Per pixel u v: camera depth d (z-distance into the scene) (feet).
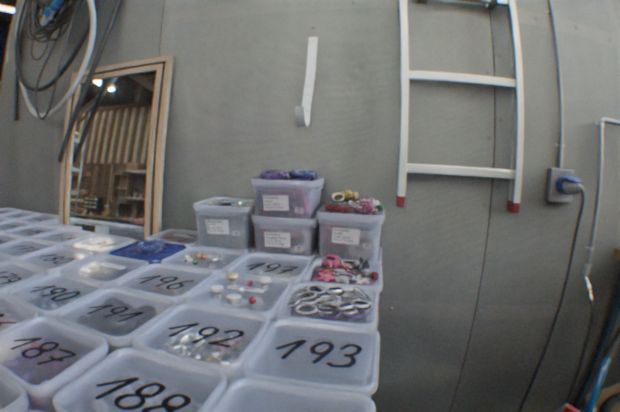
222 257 3.429
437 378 4.052
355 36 3.795
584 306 3.486
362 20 3.751
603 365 1.532
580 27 3.087
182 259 3.275
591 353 3.485
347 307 2.301
